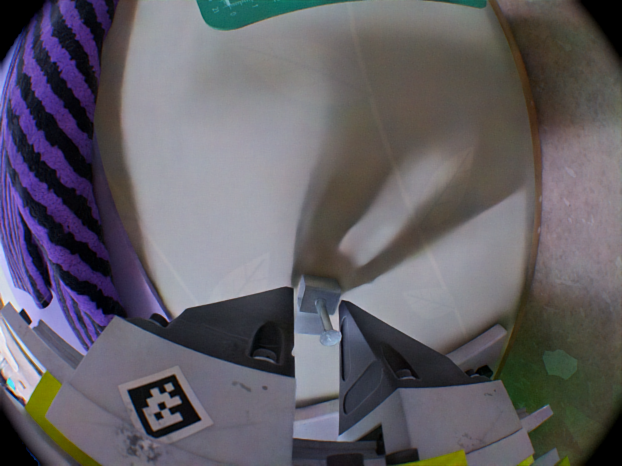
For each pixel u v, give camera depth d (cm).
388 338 7.5
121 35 5.7
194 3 6.0
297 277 10.9
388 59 8.2
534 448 10.6
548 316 13.8
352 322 8.6
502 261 12.9
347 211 10.2
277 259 10.5
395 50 8.1
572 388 8.5
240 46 7.3
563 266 11.8
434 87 8.8
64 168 5.3
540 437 10.5
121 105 7.1
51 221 5.1
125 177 8.3
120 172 8.1
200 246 9.8
